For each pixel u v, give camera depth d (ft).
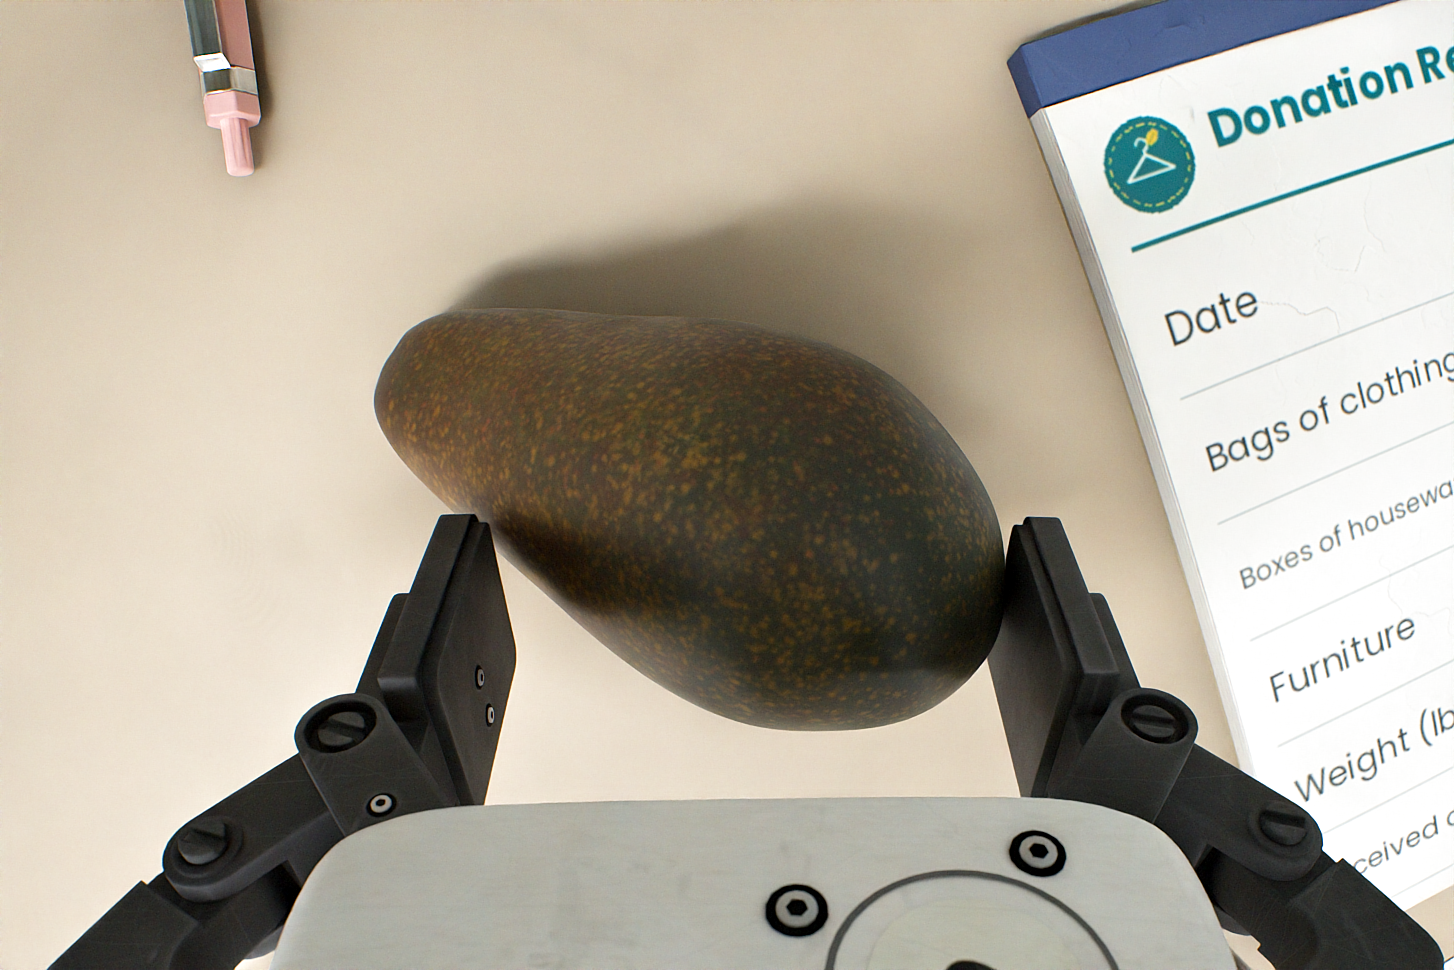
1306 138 0.588
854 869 0.326
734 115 0.562
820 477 0.425
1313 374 0.641
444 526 0.471
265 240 0.538
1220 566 0.673
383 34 0.512
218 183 0.522
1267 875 0.407
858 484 0.431
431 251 0.559
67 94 0.489
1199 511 0.658
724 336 0.460
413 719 0.416
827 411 0.436
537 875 0.315
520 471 0.461
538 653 0.649
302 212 0.537
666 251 0.582
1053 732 0.463
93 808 0.628
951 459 0.473
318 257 0.548
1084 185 0.578
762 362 0.446
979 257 0.612
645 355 0.455
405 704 0.409
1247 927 0.425
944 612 0.460
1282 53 0.568
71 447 0.554
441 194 0.549
